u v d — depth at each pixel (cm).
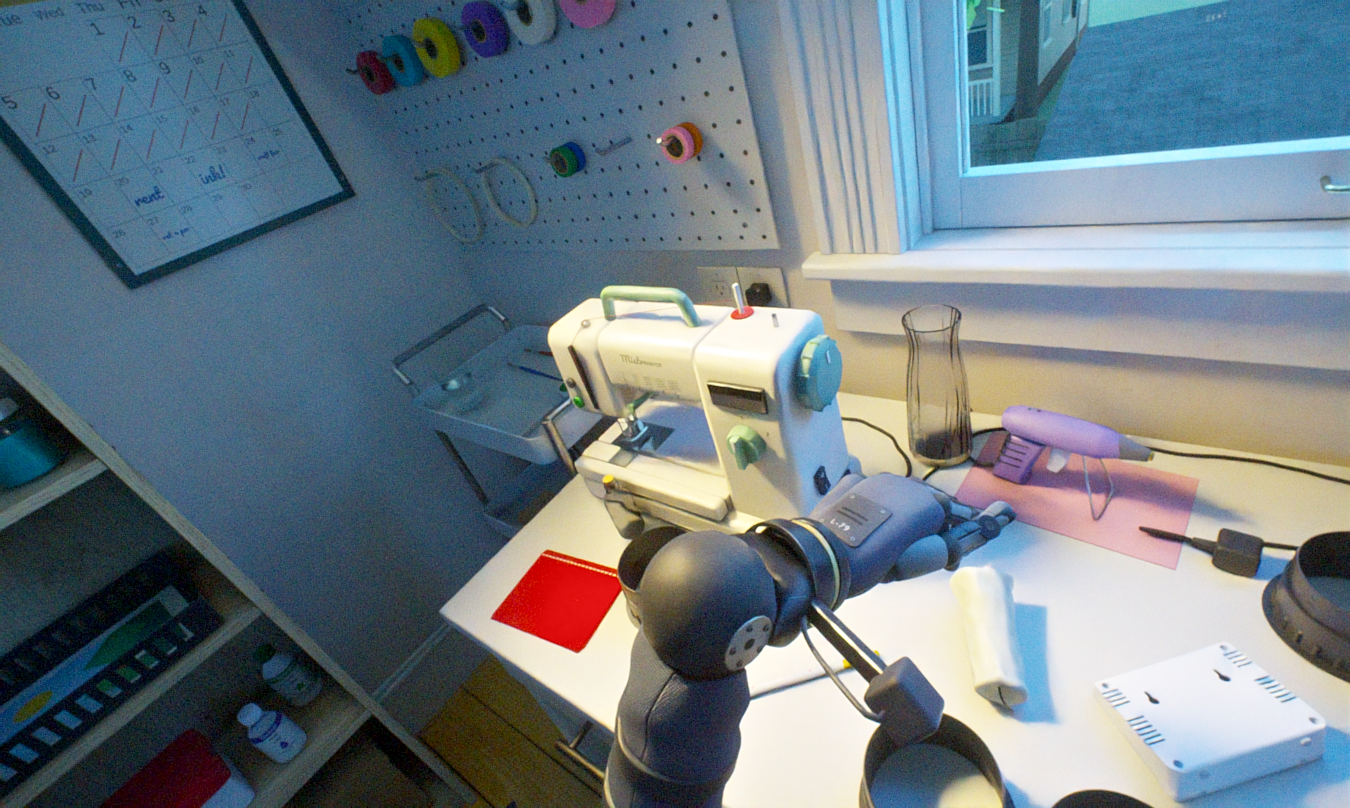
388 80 113.6
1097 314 69.2
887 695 25.3
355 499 134.4
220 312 110.7
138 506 102.6
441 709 156.6
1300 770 44.1
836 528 37.2
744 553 30.4
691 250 101.6
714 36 75.1
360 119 125.4
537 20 83.7
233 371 113.5
